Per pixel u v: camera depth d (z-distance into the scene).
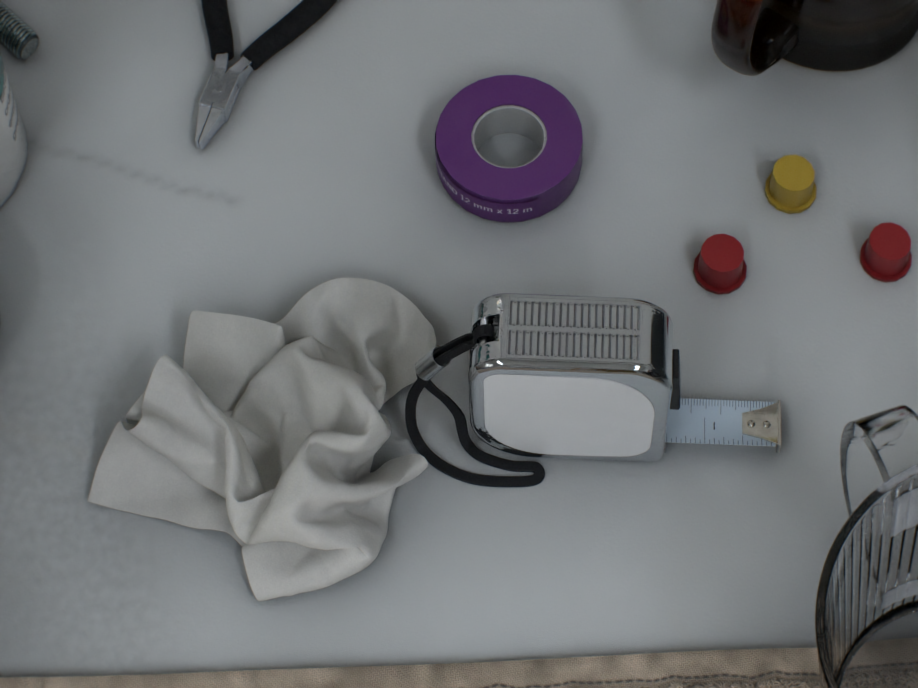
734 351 0.691
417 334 0.691
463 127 0.717
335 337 0.691
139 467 0.668
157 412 0.650
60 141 0.738
